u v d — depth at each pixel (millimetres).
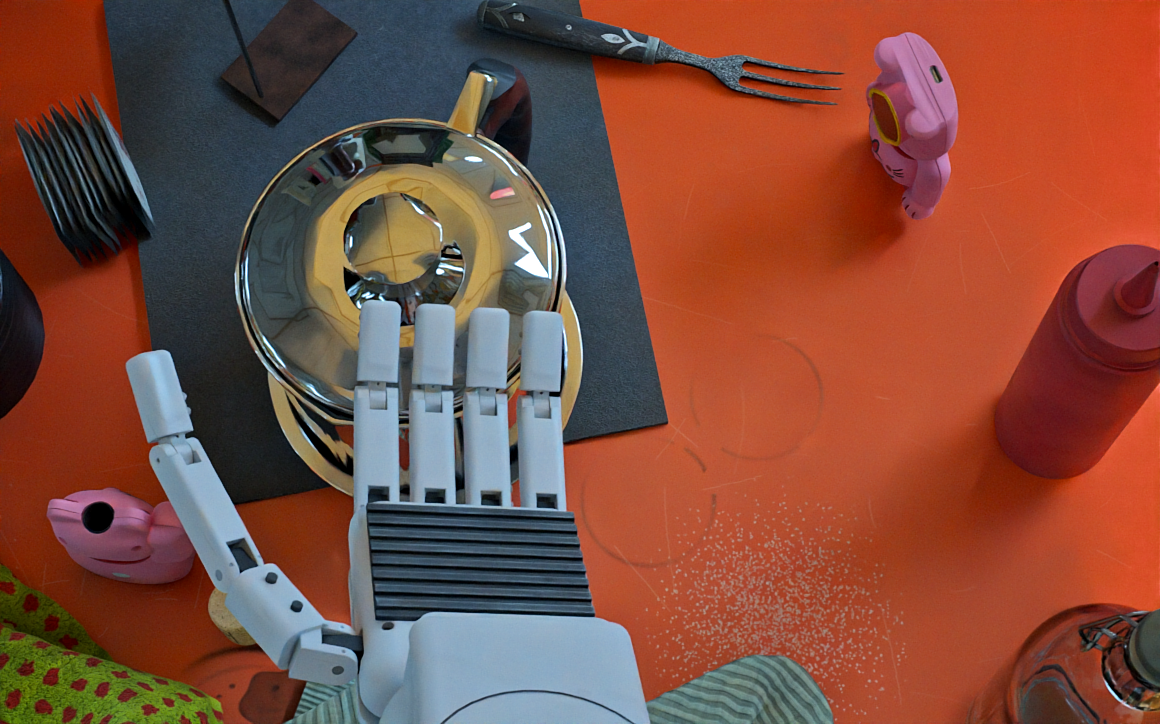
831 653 956
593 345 1001
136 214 998
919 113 942
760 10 1059
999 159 1030
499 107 918
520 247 871
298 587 973
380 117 1042
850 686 952
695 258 1018
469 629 616
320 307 860
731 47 1053
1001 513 975
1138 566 965
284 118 1043
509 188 882
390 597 684
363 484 739
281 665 675
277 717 954
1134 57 1045
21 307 977
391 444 749
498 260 865
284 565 976
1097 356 831
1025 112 1037
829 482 981
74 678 918
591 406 992
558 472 757
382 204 853
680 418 993
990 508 976
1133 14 1052
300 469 986
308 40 1051
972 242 1017
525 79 944
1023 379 912
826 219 1023
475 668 602
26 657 925
